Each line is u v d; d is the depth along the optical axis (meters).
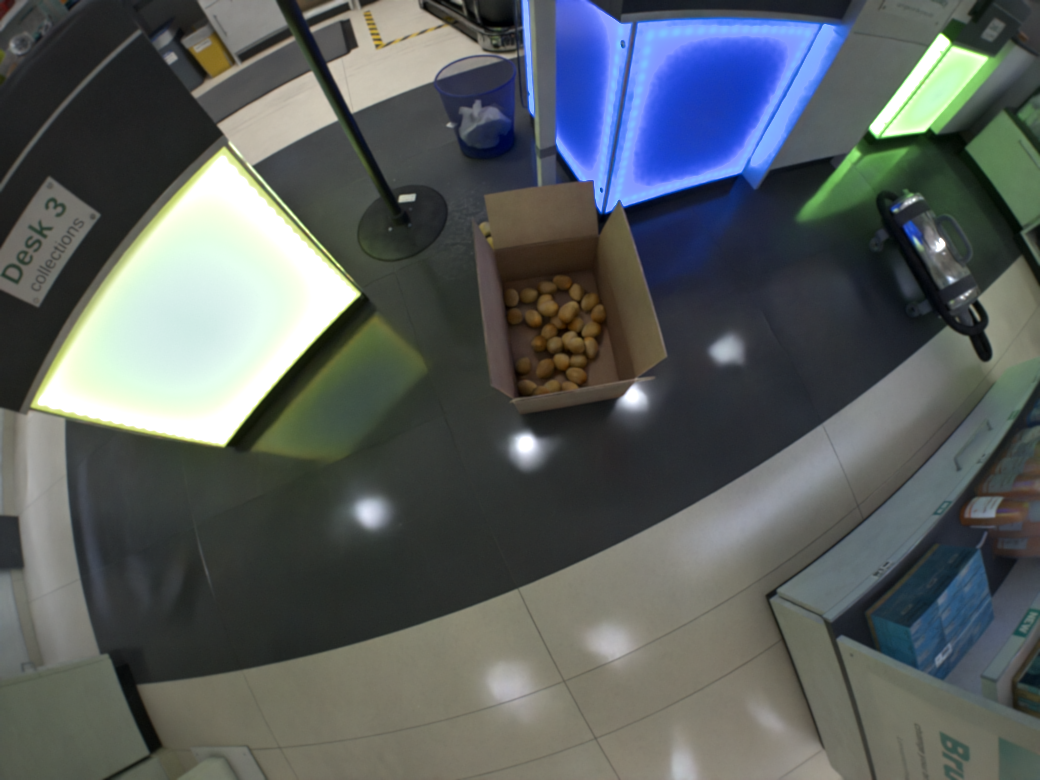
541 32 0.538
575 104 0.889
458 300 1.085
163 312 0.536
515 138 1.268
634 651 0.827
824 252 1.138
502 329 0.852
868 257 1.139
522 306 1.069
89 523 0.865
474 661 0.822
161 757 0.572
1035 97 0.831
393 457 0.965
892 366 1.024
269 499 0.928
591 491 0.941
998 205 1.275
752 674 0.792
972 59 0.771
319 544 0.898
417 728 0.760
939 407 0.982
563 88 0.900
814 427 0.975
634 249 0.769
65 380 0.390
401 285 1.102
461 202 1.185
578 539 0.909
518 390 1.004
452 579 0.882
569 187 0.865
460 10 1.456
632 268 0.789
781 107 0.904
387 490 0.942
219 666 0.770
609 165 0.896
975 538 0.563
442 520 0.922
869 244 1.143
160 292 0.508
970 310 0.928
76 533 0.847
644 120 0.778
